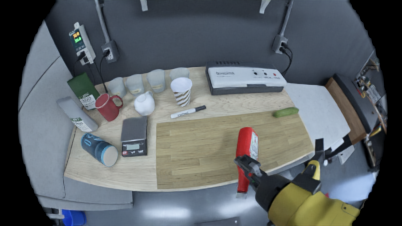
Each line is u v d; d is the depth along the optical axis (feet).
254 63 1.888
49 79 0.771
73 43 0.971
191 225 2.807
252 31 1.672
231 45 1.898
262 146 1.336
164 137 1.371
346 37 1.259
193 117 1.542
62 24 0.655
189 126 1.464
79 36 0.947
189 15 1.387
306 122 1.747
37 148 0.507
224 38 1.776
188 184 1.095
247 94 1.805
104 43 1.358
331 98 2.261
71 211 1.617
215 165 1.215
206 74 1.917
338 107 2.082
